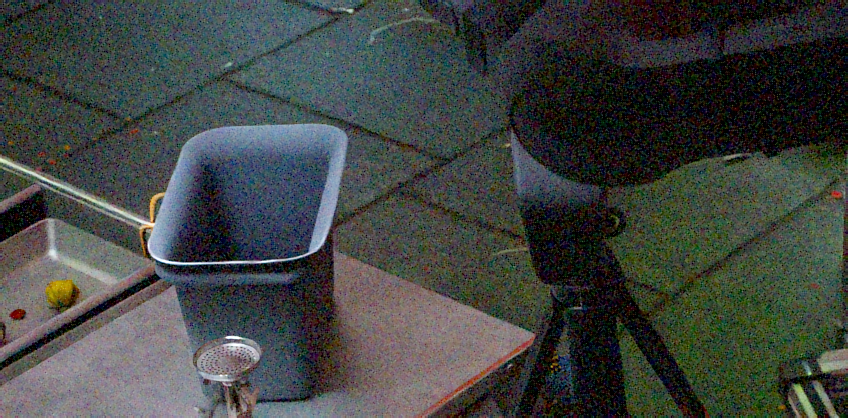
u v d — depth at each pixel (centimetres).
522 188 120.8
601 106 102.7
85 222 222.1
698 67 98.4
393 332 172.2
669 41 100.5
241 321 160.3
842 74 94.4
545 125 104.9
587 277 124.2
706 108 99.8
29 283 218.6
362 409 163.6
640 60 100.8
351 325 173.4
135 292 208.4
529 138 106.6
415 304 175.4
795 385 288.0
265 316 159.7
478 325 172.2
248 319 160.1
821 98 96.0
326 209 161.4
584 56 102.2
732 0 106.3
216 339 155.5
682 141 102.5
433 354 169.2
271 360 162.4
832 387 290.5
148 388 168.0
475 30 118.5
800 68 95.3
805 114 97.3
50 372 170.9
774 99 97.3
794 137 99.0
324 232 158.0
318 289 166.7
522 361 169.7
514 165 121.8
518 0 113.7
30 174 225.9
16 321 212.7
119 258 216.8
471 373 166.6
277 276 155.9
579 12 104.2
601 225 121.0
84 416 165.4
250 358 154.7
